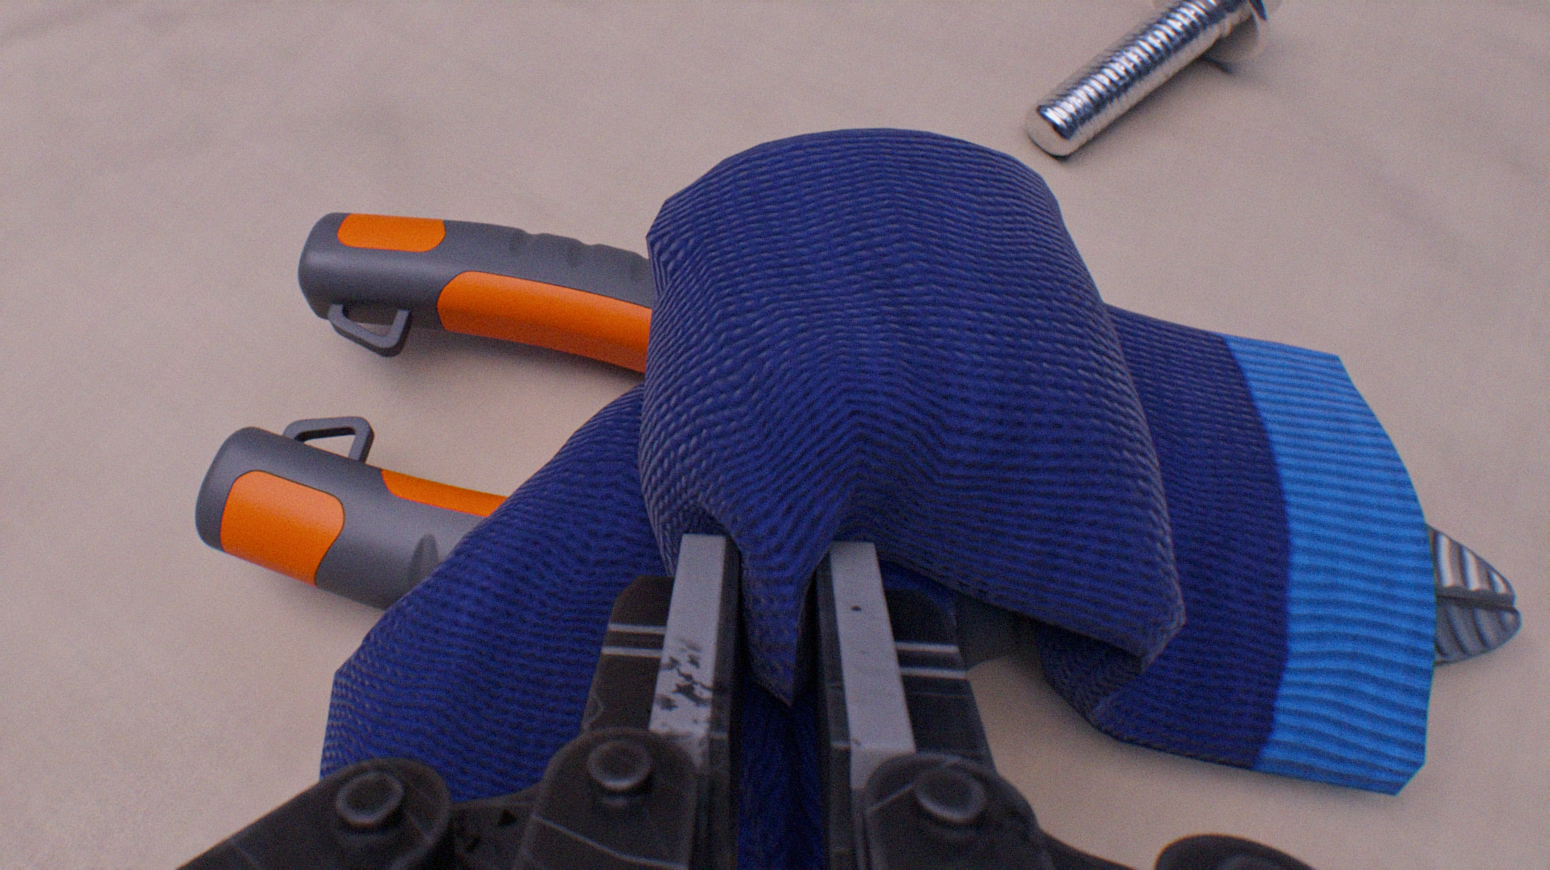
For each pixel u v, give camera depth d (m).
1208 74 0.201
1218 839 0.069
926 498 0.112
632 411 0.147
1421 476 0.155
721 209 0.134
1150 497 0.109
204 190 0.228
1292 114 0.193
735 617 0.100
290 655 0.169
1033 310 0.117
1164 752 0.131
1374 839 0.133
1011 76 0.209
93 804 0.161
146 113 0.244
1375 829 0.133
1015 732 0.146
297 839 0.073
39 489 0.193
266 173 0.227
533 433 0.183
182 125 0.240
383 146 0.226
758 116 0.214
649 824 0.073
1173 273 0.180
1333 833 0.134
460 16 0.245
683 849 0.070
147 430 0.196
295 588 0.175
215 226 0.221
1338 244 0.178
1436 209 0.178
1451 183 0.181
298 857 0.071
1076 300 0.122
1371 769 0.127
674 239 0.135
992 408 0.109
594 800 0.075
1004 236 0.126
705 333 0.123
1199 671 0.131
